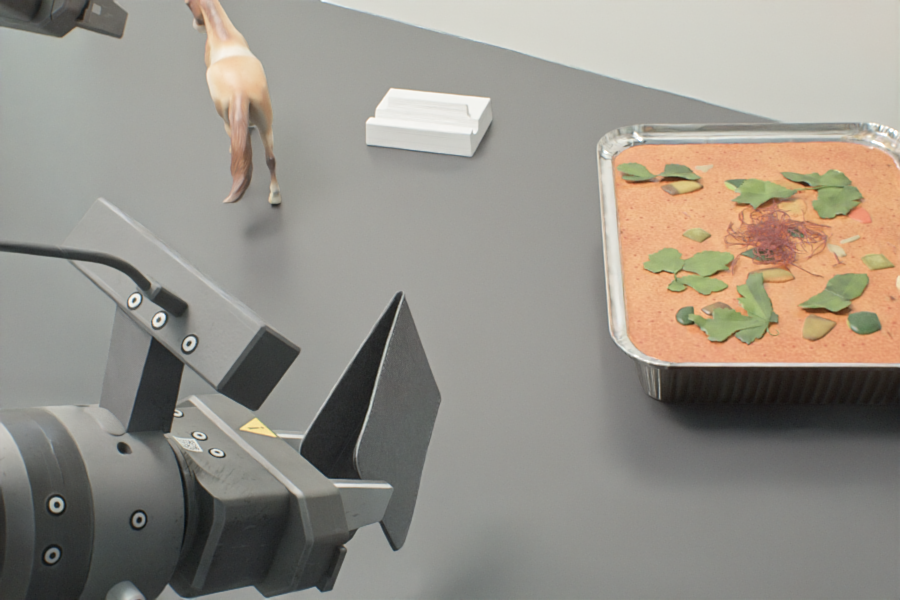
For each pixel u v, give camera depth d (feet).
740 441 2.547
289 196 3.438
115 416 1.523
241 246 3.240
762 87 3.631
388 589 2.269
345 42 4.269
